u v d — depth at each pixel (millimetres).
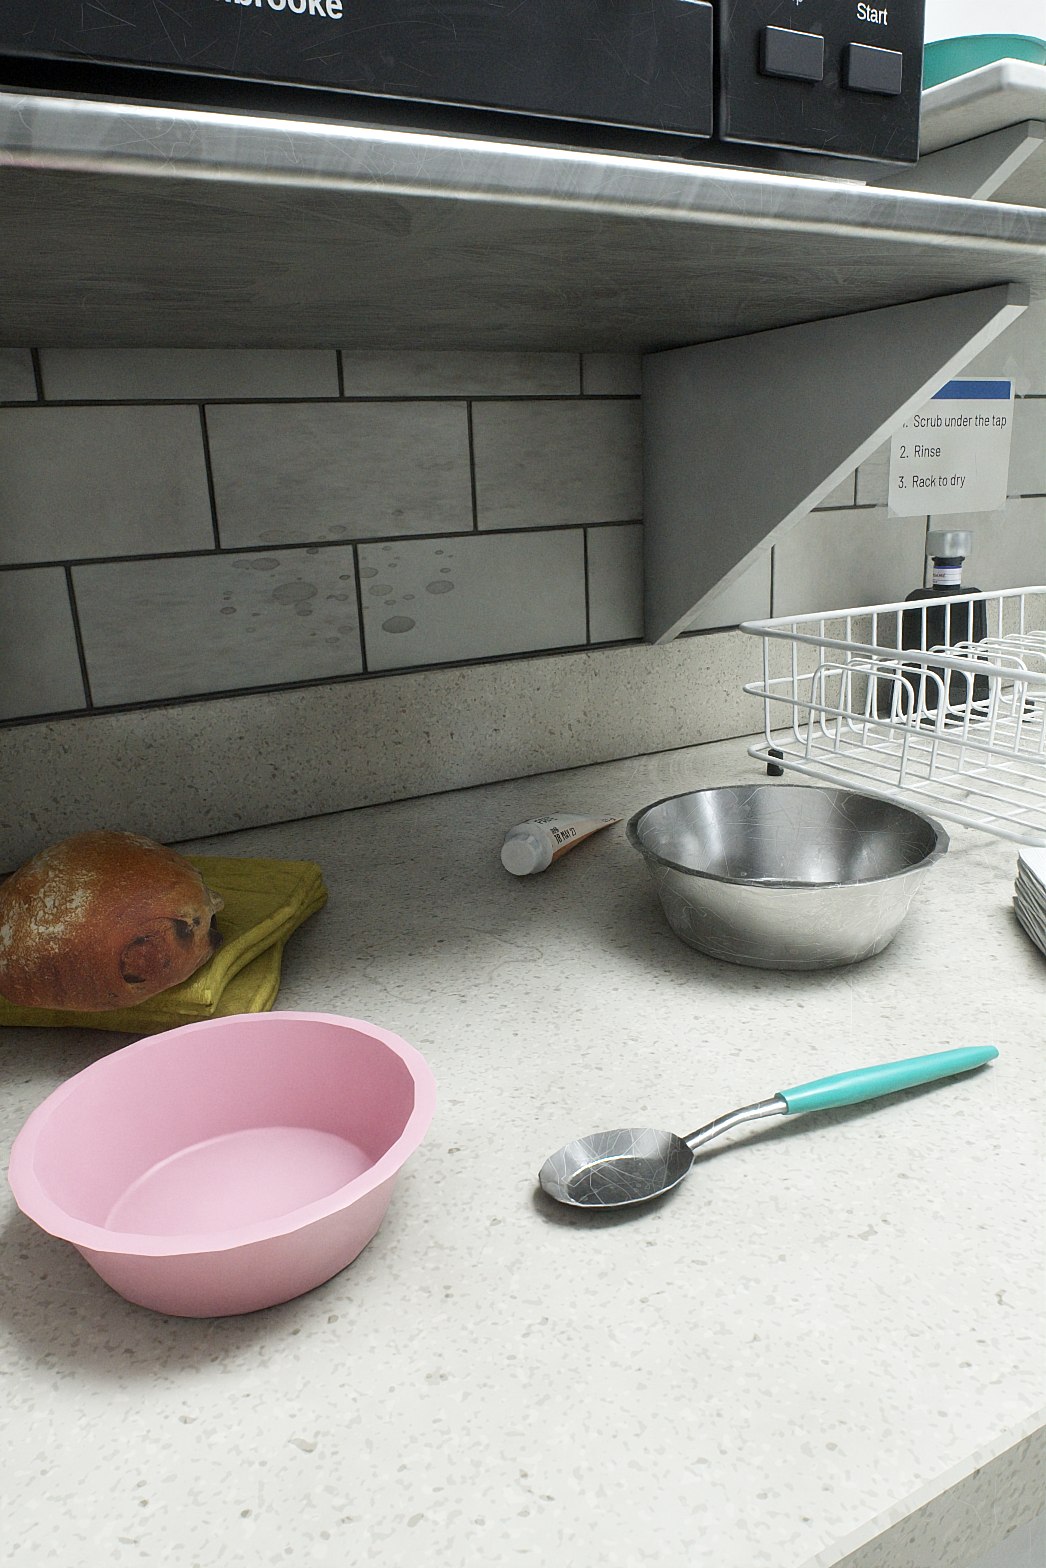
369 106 358
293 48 334
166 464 709
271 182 325
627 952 562
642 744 938
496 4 360
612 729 919
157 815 751
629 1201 356
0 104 286
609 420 858
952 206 451
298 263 444
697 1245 348
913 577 1061
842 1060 452
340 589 786
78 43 307
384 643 813
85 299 501
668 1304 324
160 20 315
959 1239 345
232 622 755
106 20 308
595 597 892
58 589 696
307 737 790
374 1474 271
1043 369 1079
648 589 908
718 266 491
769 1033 476
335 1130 410
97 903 448
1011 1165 379
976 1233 347
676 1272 336
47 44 303
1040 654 806
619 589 901
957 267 515
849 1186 373
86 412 679
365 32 343
